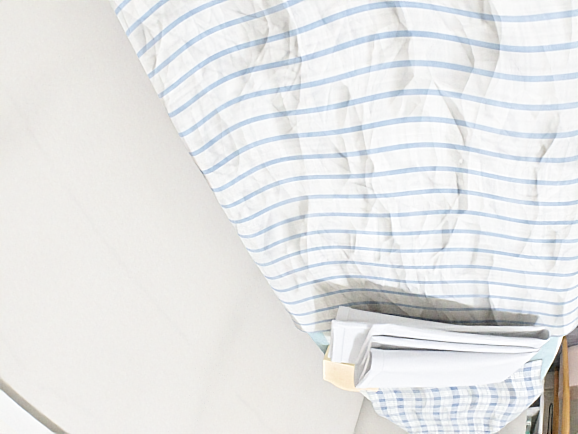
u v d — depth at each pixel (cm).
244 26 28.3
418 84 27.4
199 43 30.3
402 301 43.4
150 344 38.9
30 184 28.8
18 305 26.6
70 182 32.6
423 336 37.6
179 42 30.6
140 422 35.6
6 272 26.0
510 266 35.5
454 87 26.6
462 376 42.4
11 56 26.5
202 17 28.6
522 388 48.8
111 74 37.1
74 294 31.8
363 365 45.7
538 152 27.1
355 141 32.3
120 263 37.0
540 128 25.7
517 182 29.7
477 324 42.3
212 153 37.1
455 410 57.9
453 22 23.5
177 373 41.5
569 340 161.9
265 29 28.1
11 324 25.7
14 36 26.5
